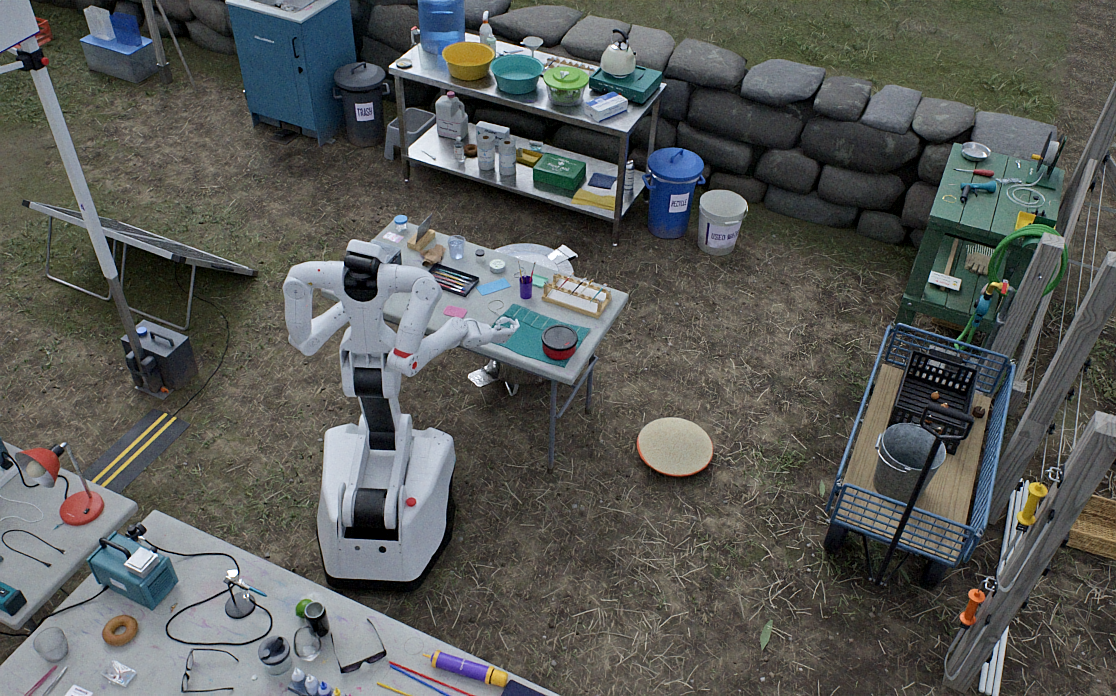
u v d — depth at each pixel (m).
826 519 4.412
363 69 6.283
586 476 4.540
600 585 4.113
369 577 3.949
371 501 3.808
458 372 5.006
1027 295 4.324
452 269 4.410
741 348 5.221
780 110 5.831
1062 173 5.119
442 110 6.146
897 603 4.102
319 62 6.206
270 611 3.131
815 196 6.025
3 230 5.718
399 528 3.862
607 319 4.226
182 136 6.534
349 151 6.480
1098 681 3.875
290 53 6.087
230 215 5.891
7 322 5.148
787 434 4.781
